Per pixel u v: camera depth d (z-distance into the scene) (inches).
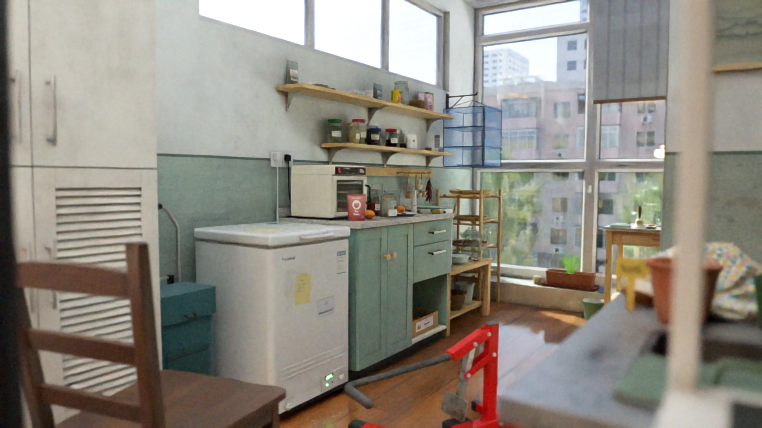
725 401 17.15
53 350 47.82
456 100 191.62
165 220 98.40
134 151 69.47
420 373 118.97
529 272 194.56
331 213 113.83
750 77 71.86
